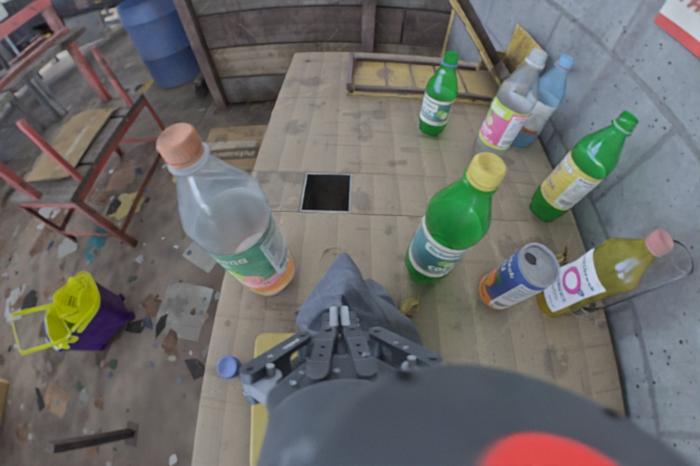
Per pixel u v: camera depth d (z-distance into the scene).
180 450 0.816
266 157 0.514
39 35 1.512
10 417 0.756
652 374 0.265
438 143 0.536
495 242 0.424
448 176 0.492
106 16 2.410
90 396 0.876
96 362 0.952
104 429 0.817
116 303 0.976
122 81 2.125
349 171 0.495
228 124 1.697
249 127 1.472
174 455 0.803
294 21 1.306
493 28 0.751
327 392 0.096
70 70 2.458
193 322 1.070
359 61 0.686
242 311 0.369
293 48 1.453
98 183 1.468
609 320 0.364
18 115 2.054
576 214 0.464
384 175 0.491
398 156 0.515
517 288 0.289
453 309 0.372
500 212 0.454
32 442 0.725
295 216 0.447
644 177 0.308
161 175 1.484
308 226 0.438
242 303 0.375
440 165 0.505
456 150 0.527
